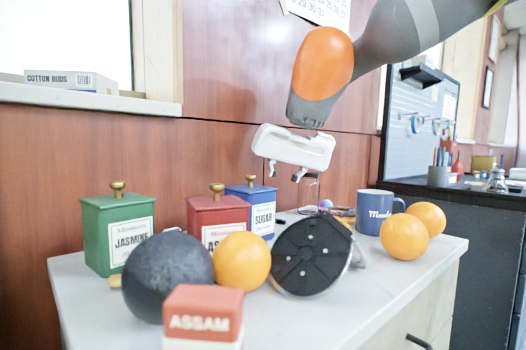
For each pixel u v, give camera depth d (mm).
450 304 583
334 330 285
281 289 352
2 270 432
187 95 602
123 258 390
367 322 301
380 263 454
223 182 688
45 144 449
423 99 1347
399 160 1241
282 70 780
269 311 315
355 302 337
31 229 450
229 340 207
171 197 602
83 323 287
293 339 270
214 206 374
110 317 298
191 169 627
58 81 505
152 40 667
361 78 1057
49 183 458
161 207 590
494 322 900
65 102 443
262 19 714
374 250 511
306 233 373
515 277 853
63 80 505
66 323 287
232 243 330
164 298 264
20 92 406
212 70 635
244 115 710
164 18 609
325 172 970
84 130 483
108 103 483
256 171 757
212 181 667
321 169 698
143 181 559
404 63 1165
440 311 536
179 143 601
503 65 3704
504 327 882
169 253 277
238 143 706
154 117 559
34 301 463
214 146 660
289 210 816
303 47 570
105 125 503
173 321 208
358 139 1092
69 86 506
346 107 1012
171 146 590
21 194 437
